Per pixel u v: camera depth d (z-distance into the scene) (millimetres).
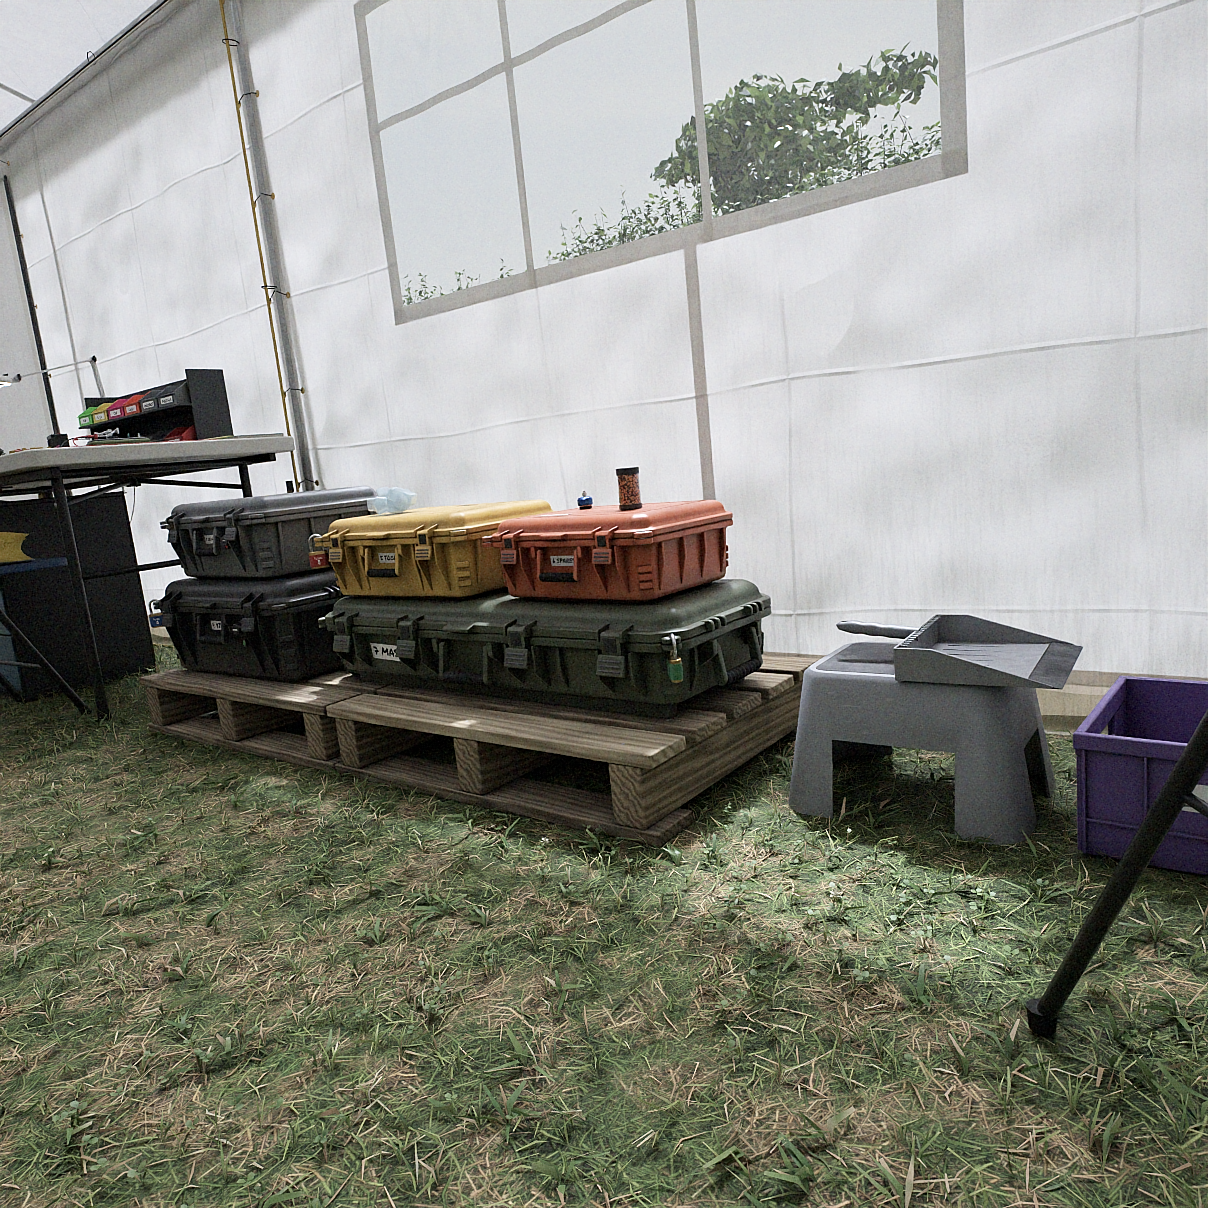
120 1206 749
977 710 1230
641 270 1978
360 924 1160
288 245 2713
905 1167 707
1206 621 1457
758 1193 697
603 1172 733
